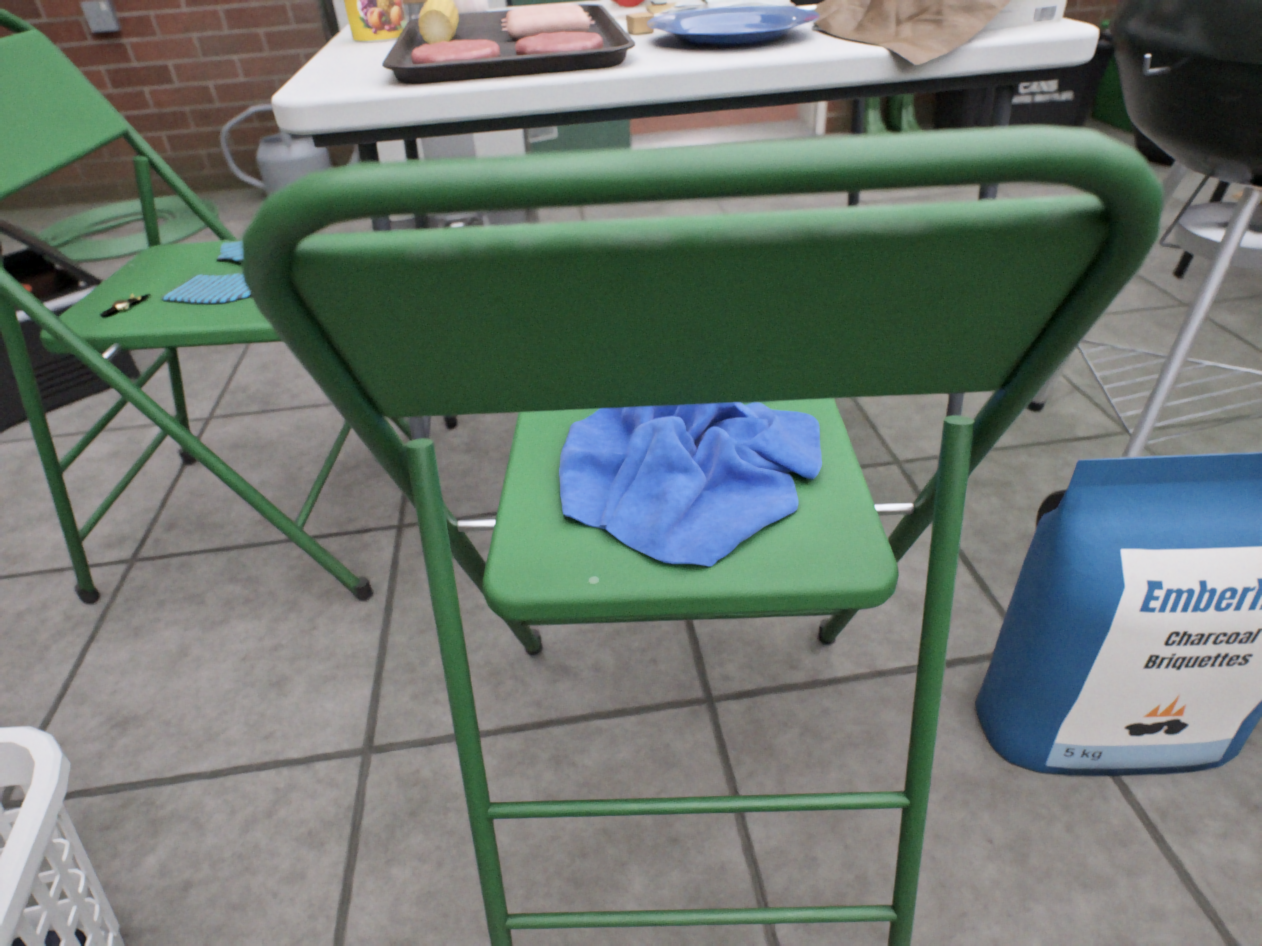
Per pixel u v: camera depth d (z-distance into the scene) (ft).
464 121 2.775
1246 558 2.473
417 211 1.086
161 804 3.188
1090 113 10.613
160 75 9.071
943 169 1.043
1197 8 2.795
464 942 2.710
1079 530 2.529
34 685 3.715
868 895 2.762
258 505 3.636
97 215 9.207
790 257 1.233
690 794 3.100
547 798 3.119
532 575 2.015
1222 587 2.460
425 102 2.619
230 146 9.611
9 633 3.993
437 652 3.744
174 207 9.291
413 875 2.904
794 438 2.410
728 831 2.973
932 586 1.893
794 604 1.954
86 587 4.056
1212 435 4.774
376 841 3.015
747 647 3.669
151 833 3.090
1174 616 2.523
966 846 2.880
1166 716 2.846
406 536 4.427
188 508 4.740
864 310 1.363
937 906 2.721
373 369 1.496
